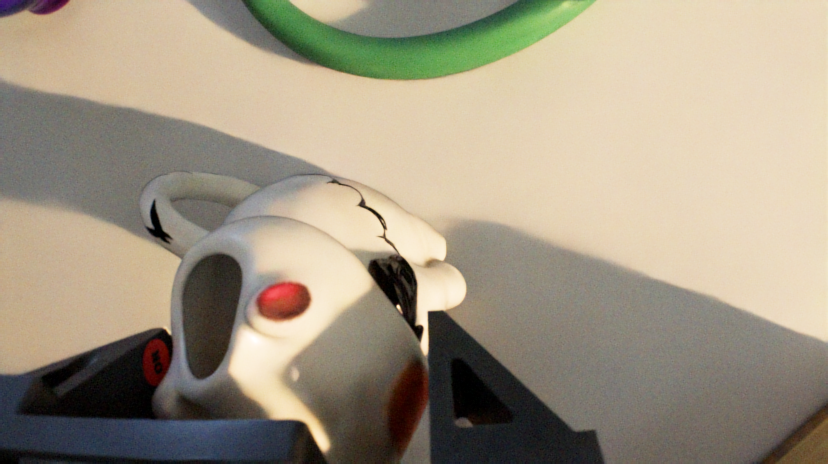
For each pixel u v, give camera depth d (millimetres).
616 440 190
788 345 165
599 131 183
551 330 196
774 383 167
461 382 114
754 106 162
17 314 331
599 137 183
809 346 162
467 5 195
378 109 213
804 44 153
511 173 196
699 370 177
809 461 145
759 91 161
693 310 176
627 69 177
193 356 128
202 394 107
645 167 178
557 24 173
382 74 197
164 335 126
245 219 131
